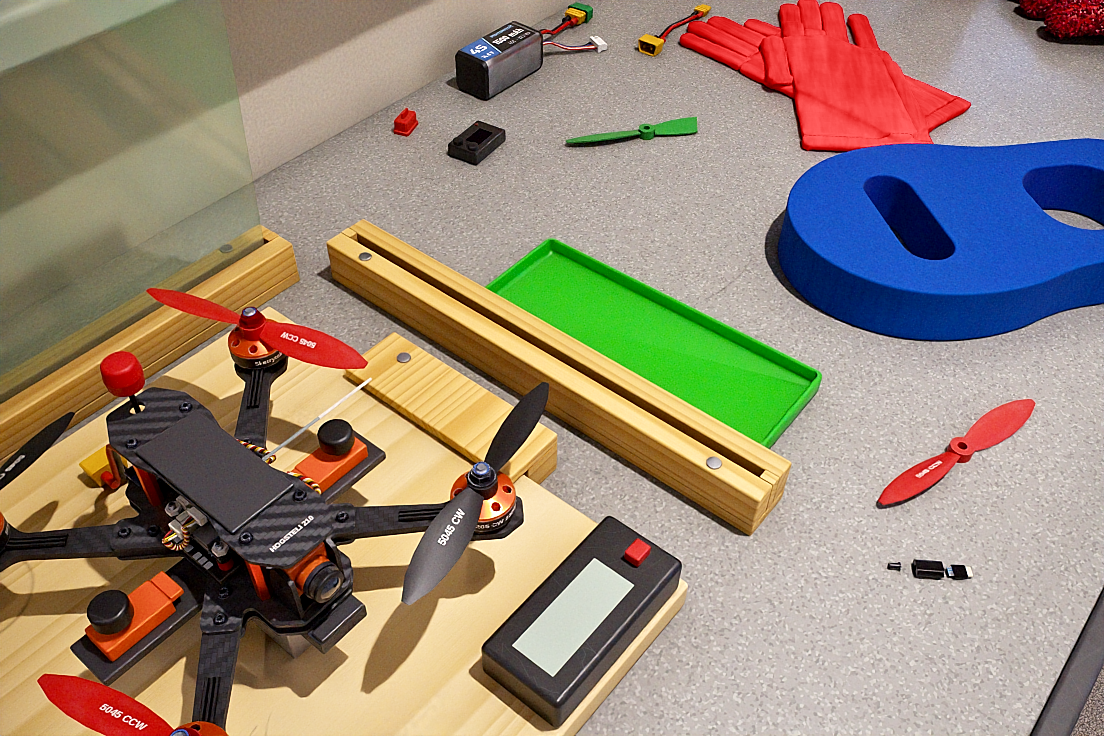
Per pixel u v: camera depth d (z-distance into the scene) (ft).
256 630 1.457
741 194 2.341
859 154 2.237
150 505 1.409
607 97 2.638
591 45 2.808
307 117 2.399
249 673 1.410
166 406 1.377
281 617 1.288
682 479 1.696
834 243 2.012
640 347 1.958
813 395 1.873
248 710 1.372
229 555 1.311
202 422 1.348
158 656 1.426
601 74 2.721
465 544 1.312
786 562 1.629
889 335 2.004
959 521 1.691
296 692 1.391
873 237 2.028
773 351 1.911
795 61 2.694
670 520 1.685
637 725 1.432
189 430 1.338
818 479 1.750
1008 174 2.192
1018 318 1.998
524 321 1.880
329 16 2.308
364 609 1.335
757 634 1.537
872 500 1.720
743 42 2.808
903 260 1.977
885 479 1.752
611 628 1.386
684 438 1.683
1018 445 1.811
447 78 2.695
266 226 2.232
